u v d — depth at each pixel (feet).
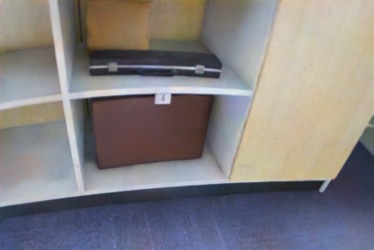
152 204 3.616
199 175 3.514
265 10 1.942
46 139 3.807
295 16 1.836
